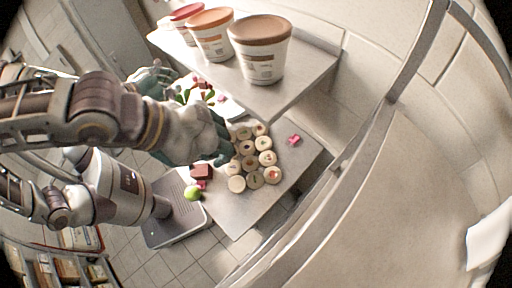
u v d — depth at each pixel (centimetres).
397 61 22.4
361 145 20.0
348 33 27.4
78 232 100.3
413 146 18.2
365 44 26.1
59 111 9.2
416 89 22.1
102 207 47.0
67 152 43.6
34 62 41.9
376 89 31.4
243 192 60.7
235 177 61.3
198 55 39.1
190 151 27.7
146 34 142.7
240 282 43.0
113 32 86.8
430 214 13.4
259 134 68.1
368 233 14.8
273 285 14.1
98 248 119.1
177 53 41.5
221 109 78.5
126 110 18.0
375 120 21.2
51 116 8.2
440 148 22.5
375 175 17.6
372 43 24.7
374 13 19.2
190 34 37.8
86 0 46.0
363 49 27.3
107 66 129.4
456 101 14.1
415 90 22.5
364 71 31.0
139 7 112.5
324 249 15.0
